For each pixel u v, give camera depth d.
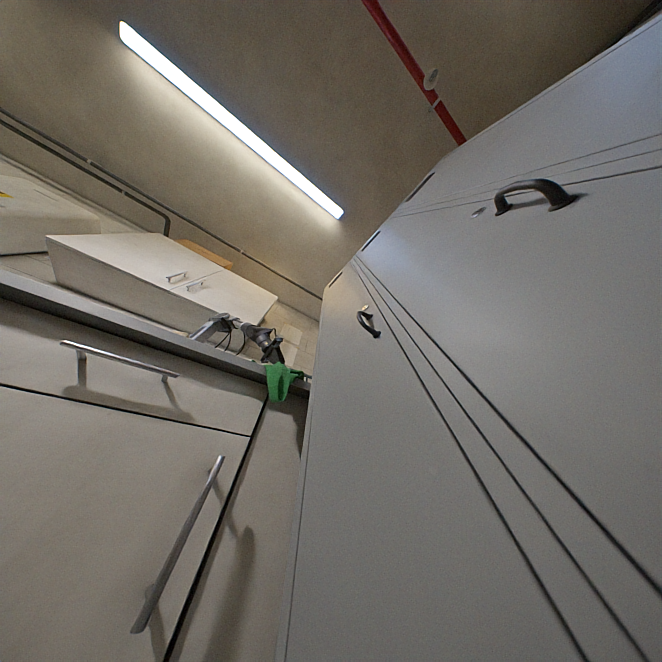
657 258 0.125
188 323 1.033
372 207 1.461
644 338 0.110
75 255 0.775
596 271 0.146
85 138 1.227
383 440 0.208
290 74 1.033
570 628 0.081
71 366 0.299
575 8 0.885
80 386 0.289
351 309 0.550
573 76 0.338
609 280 0.137
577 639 0.079
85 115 1.156
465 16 0.905
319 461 0.272
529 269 0.190
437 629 0.108
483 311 0.204
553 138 0.281
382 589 0.136
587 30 0.923
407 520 0.149
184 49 0.985
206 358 0.425
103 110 1.140
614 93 0.238
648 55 0.230
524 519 0.106
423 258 0.383
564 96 0.323
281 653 0.164
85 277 0.846
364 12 0.903
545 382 0.132
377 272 0.560
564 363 0.130
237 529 0.279
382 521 0.162
